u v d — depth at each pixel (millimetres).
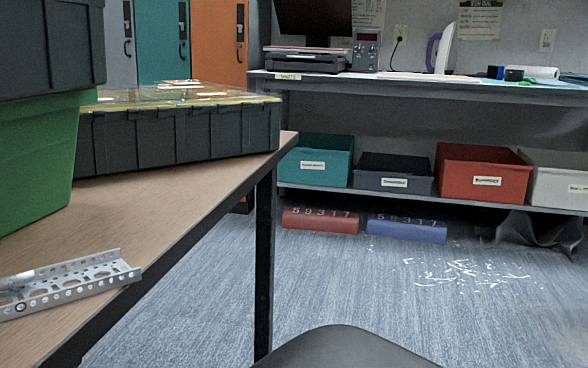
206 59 2332
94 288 362
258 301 1116
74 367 1300
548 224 2510
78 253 431
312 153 2267
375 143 2733
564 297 1835
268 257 1078
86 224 497
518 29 2420
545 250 2264
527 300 1802
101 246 447
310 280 1888
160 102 745
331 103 2720
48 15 398
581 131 2495
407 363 725
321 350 748
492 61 2487
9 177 444
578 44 2385
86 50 460
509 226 2282
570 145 2525
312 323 1599
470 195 2170
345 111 2716
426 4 2474
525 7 2386
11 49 364
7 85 364
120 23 2369
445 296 1807
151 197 588
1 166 431
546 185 2093
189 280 1851
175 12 2297
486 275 1989
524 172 2094
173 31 2326
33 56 388
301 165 2293
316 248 2185
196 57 2339
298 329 1563
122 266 405
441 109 2607
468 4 2433
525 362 1442
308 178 2306
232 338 1502
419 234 2298
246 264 2002
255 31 2373
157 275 429
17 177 454
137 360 1383
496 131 2581
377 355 741
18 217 468
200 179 671
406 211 2723
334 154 2248
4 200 444
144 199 580
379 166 2643
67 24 428
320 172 2286
